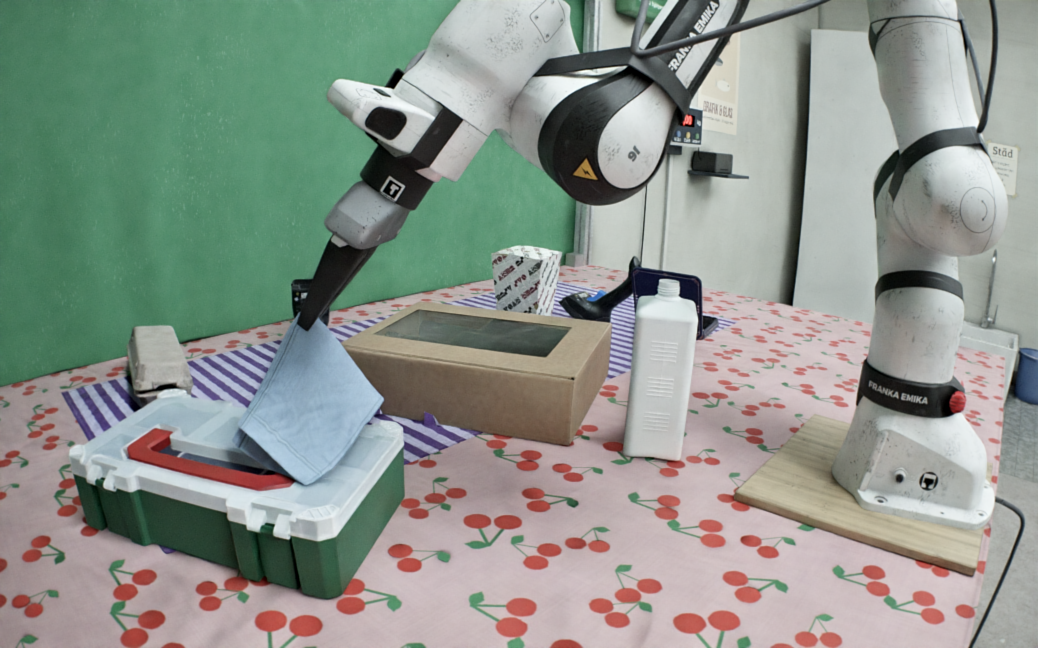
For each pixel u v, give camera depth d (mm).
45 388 866
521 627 499
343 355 576
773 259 3796
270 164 1207
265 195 1214
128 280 1026
